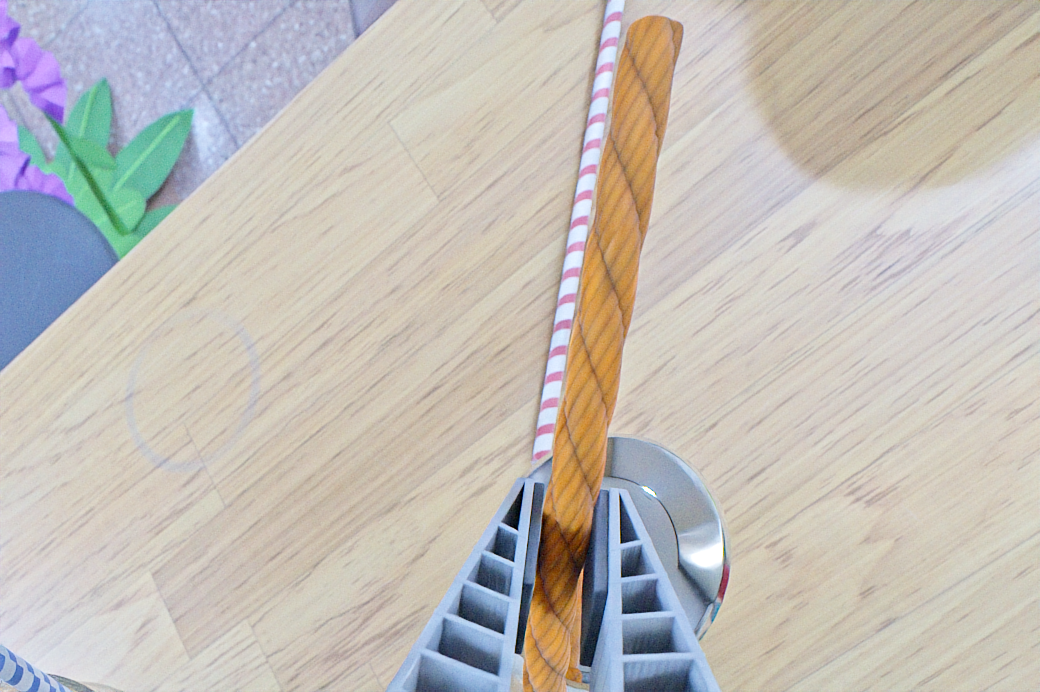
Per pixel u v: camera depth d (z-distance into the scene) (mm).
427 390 367
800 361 317
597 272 148
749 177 330
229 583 391
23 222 843
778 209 325
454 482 359
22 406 444
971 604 291
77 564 422
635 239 145
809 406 314
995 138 302
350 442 377
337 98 397
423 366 369
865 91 318
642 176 144
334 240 390
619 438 220
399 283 377
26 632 429
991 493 292
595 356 150
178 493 406
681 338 333
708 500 210
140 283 426
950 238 304
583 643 150
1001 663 286
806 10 328
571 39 360
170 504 407
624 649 140
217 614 392
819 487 310
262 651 382
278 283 398
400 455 368
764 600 313
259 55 1597
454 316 366
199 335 411
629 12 353
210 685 389
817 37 326
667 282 336
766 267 324
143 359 421
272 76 1583
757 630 313
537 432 344
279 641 380
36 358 444
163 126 1613
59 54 1771
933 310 303
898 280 308
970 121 305
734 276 328
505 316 358
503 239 362
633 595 146
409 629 359
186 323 414
